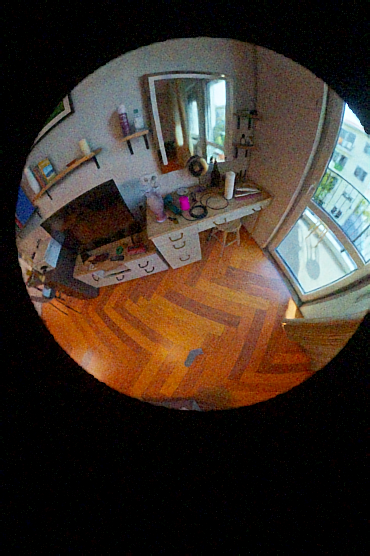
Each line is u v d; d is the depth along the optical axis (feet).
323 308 1.789
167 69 1.033
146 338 2.594
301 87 0.790
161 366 1.907
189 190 3.550
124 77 0.834
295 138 1.775
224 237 4.032
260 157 3.146
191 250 3.598
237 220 4.002
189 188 3.627
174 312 3.327
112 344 2.133
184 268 4.449
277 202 3.200
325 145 1.293
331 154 1.276
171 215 2.864
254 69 1.216
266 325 2.746
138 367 1.717
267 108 1.931
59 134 0.869
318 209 2.087
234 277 4.094
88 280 2.818
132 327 2.800
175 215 2.855
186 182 3.523
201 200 3.185
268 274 4.003
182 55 0.794
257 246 4.887
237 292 3.706
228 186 2.868
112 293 3.598
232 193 3.094
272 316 2.918
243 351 2.252
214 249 4.950
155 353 2.241
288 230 3.320
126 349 2.142
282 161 2.460
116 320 2.867
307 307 2.445
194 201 3.150
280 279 3.784
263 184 3.521
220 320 3.099
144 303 3.485
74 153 1.446
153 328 2.883
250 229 5.192
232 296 3.628
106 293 3.554
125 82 0.944
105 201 2.163
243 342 2.480
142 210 3.587
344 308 1.079
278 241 3.923
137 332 2.700
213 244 5.115
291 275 3.506
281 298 3.286
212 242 5.185
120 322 2.846
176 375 1.704
